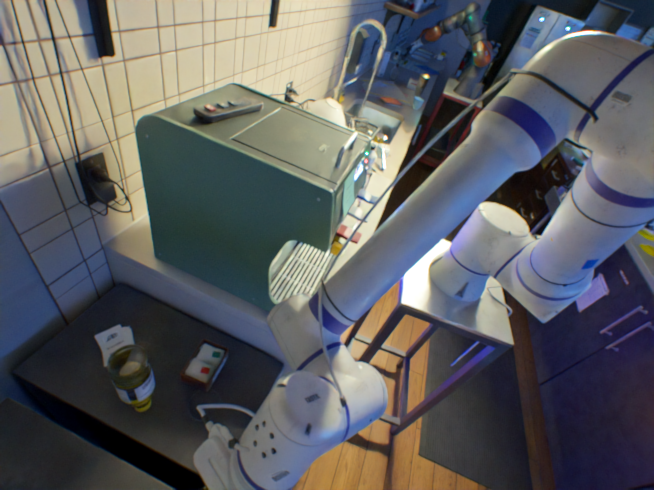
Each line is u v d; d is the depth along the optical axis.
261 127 0.662
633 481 1.280
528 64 0.448
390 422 1.532
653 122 0.356
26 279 0.711
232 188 0.626
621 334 1.611
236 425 0.753
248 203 0.635
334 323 0.536
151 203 0.738
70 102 0.630
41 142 0.612
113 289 0.917
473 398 1.870
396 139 2.087
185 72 0.885
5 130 0.549
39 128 0.598
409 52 3.816
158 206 0.735
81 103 0.651
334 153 0.661
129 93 0.748
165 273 0.848
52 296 0.787
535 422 1.865
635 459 1.307
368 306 0.537
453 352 2.068
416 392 1.811
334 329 0.542
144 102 0.798
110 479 0.632
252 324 0.843
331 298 0.533
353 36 1.953
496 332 1.007
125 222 0.913
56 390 0.713
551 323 2.141
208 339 0.883
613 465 1.378
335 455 1.486
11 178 0.589
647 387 1.383
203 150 0.595
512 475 1.617
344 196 0.633
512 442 1.741
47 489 0.601
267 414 0.401
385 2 2.647
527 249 0.823
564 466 1.597
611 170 0.425
